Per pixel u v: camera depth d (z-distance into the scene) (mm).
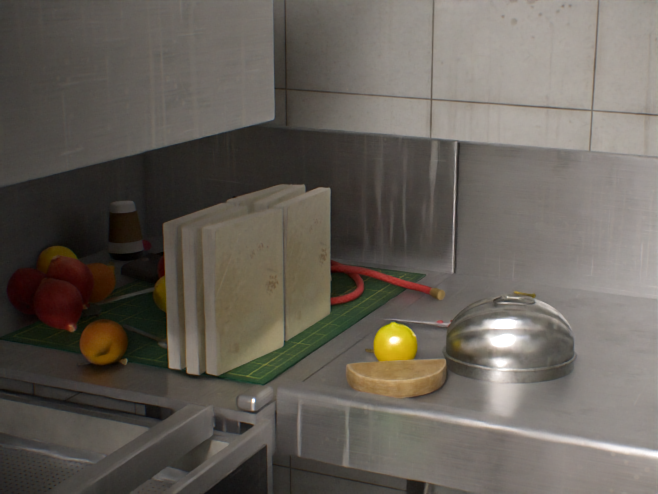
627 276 1953
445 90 2020
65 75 948
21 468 1463
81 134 976
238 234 1523
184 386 1499
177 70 1102
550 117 1961
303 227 1684
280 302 1629
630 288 1956
